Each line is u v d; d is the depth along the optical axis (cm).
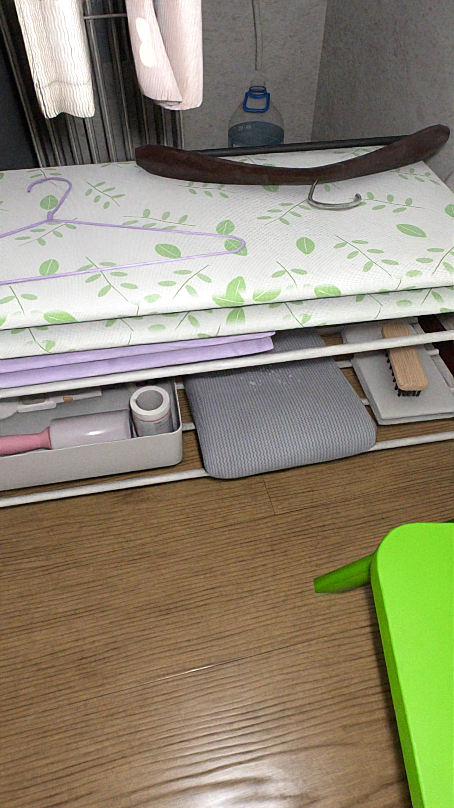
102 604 73.9
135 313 48.2
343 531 81.1
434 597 46.0
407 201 57.9
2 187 60.7
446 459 89.9
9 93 103.3
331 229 54.0
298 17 126.4
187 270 49.4
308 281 49.2
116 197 58.7
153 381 84.0
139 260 50.4
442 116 91.3
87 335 50.1
